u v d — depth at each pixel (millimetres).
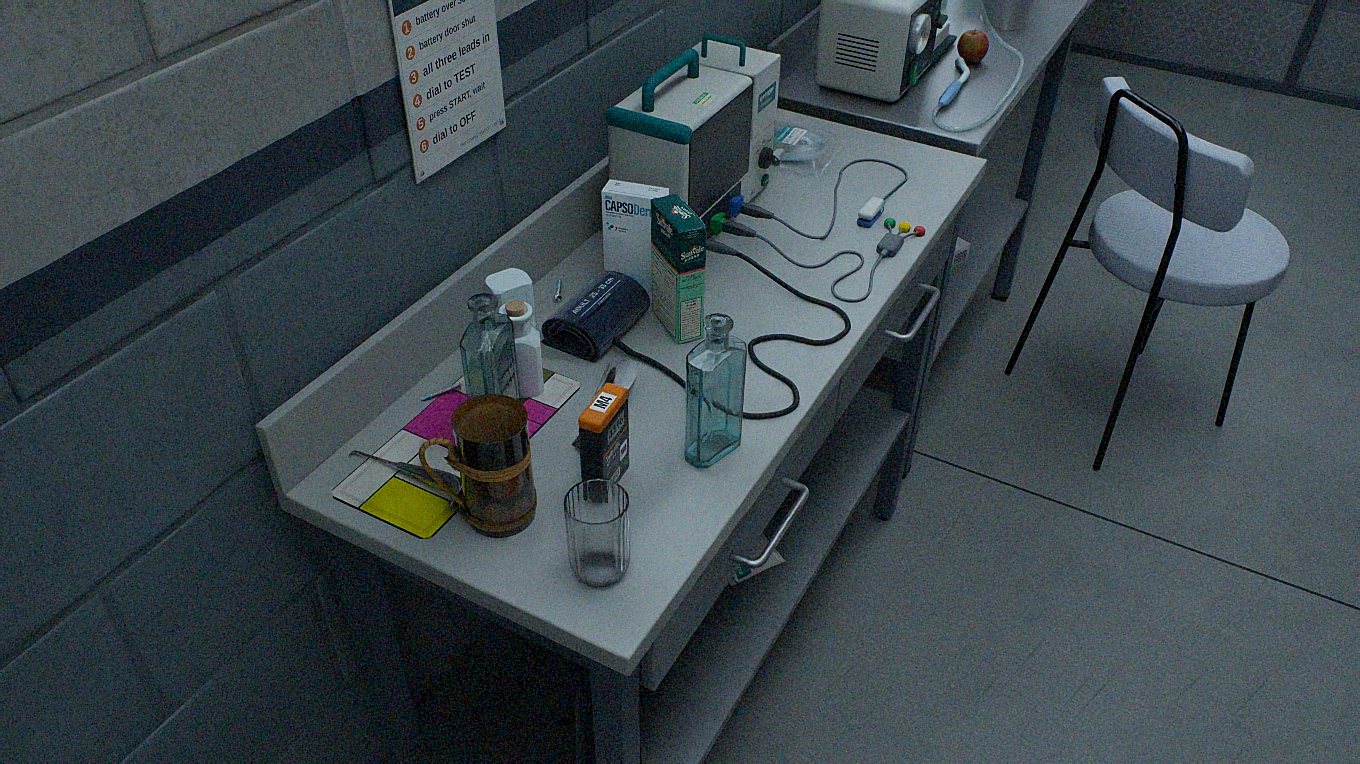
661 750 1594
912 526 2385
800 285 1570
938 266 1876
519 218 1520
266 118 1066
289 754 1449
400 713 1527
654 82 1476
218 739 1307
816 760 1942
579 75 1539
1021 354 2868
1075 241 2508
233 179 1054
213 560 1202
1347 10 3904
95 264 950
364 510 1209
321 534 1358
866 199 1763
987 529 2381
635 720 1244
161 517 1114
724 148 1576
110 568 1076
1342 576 2292
